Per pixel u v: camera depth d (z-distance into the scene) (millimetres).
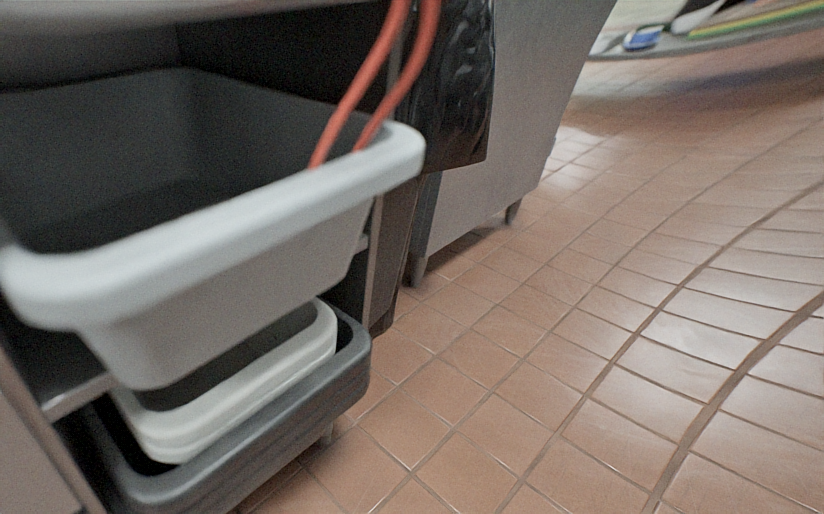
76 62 712
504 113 1176
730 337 1212
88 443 782
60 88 621
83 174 676
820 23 2473
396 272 1112
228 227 296
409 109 775
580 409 1025
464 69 743
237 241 301
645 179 1995
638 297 1344
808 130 2195
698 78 3062
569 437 968
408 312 1313
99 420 538
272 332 768
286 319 723
